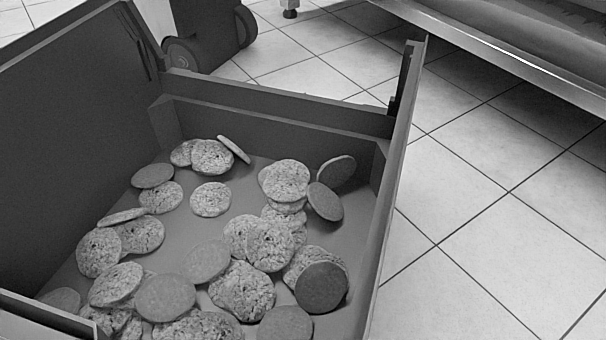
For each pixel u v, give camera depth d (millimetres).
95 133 590
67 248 587
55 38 490
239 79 958
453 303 552
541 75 631
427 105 889
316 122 665
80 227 603
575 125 843
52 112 509
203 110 715
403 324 530
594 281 579
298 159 728
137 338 502
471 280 578
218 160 701
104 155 618
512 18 758
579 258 607
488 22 744
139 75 656
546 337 519
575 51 667
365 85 944
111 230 589
